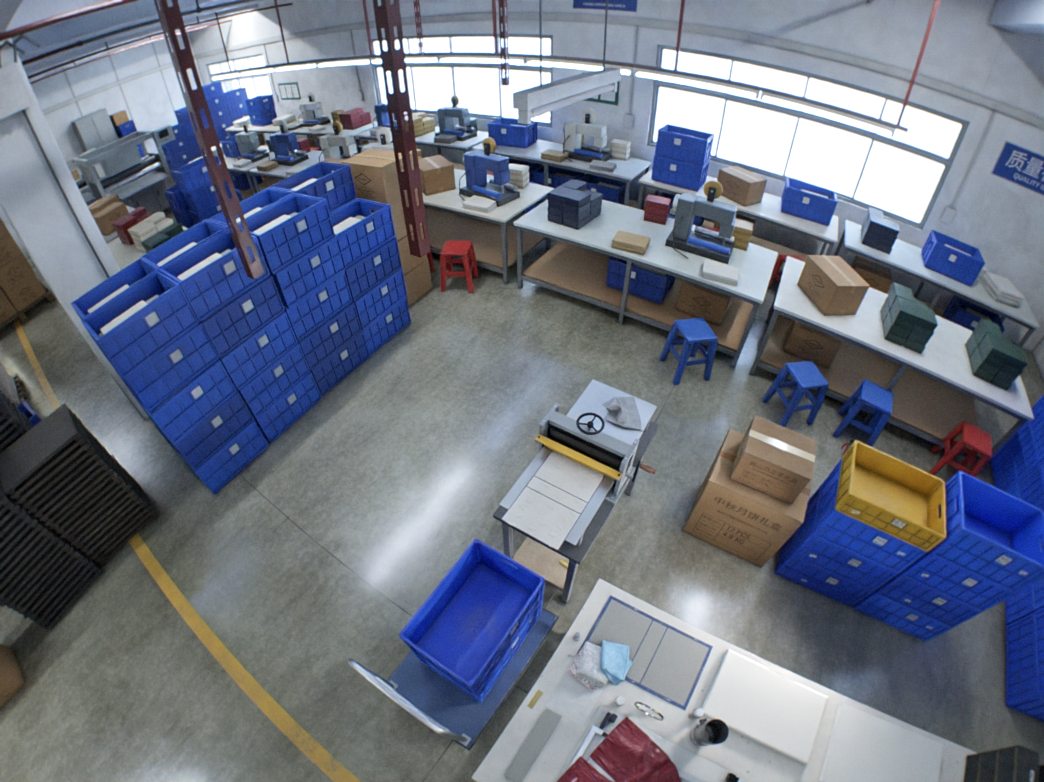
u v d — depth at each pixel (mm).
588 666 1684
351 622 2609
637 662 1734
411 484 3315
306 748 2073
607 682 1688
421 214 1185
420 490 3278
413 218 1174
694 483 3231
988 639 2130
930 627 2136
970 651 2108
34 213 2362
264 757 2016
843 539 2192
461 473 3372
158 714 2107
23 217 2304
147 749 1953
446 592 2181
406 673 2260
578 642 1814
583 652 1739
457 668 2037
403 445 3562
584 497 2220
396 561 2900
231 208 1090
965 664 2061
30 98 2019
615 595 1951
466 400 3869
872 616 2384
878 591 2242
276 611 2637
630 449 2217
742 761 1410
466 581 2356
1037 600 1968
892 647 2241
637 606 1908
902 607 2185
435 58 4994
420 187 1138
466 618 2215
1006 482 2793
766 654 2348
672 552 2874
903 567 2031
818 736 1425
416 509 3171
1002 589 1673
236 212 1108
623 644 1793
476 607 2255
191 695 2215
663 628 1827
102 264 2935
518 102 1116
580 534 2087
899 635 2284
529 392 3910
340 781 1963
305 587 2760
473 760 2065
